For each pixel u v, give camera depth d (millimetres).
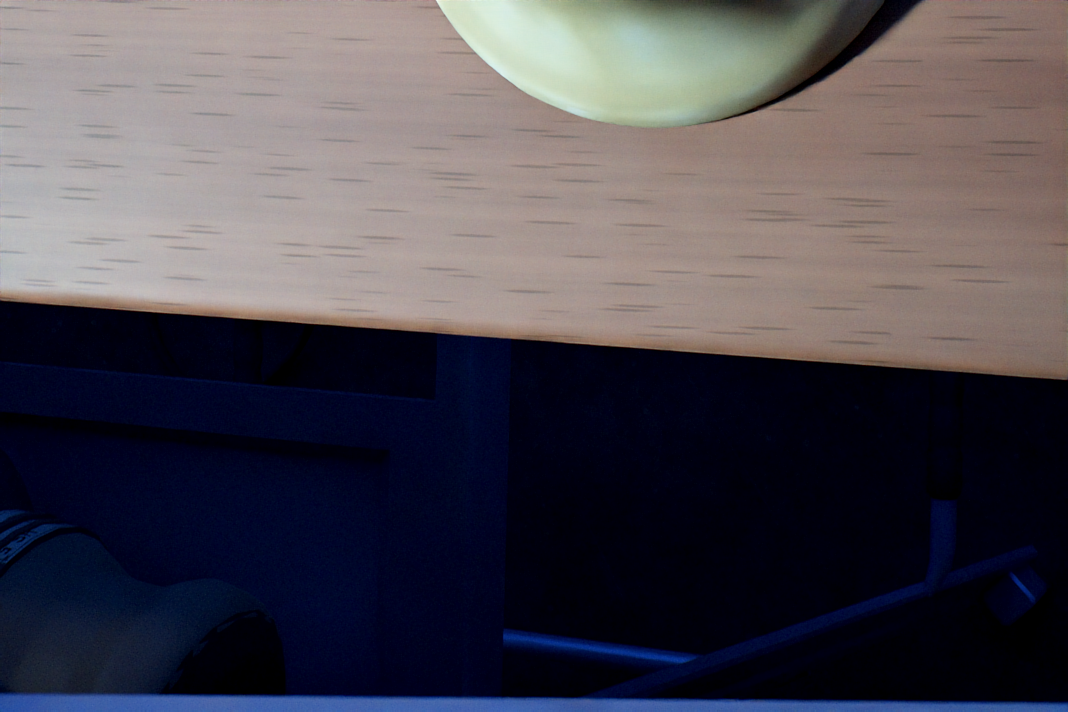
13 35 389
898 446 1385
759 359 1423
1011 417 1356
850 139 327
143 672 618
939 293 321
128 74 379
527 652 1116
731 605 1427
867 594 1391
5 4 390
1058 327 314
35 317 1653
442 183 354
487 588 697
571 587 1473
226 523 724
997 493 1359
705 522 1435
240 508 722
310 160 364
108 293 380
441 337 690
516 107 349
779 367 1417
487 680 698
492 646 701
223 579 724
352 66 361
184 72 374
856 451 1395
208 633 634
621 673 1457
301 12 365
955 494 1129
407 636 693
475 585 690
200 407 726
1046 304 315
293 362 1562
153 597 645
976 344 319
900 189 324
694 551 1438
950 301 321
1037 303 316
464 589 687
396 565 695
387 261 358
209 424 724
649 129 340
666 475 1447
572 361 1475
